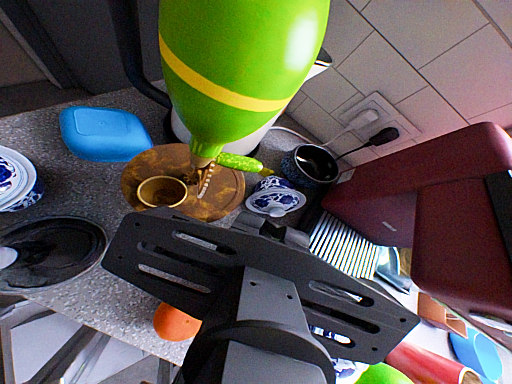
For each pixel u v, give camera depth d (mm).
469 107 281
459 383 230
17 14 718
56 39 818
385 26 253
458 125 307
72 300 174
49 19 725
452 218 139
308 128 458
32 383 171
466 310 114
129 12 146
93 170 224
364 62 297
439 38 239
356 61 301
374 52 281
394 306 74
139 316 190
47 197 195
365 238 333
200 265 92
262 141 377
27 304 612
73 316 170
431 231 142
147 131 264
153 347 186
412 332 352
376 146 383
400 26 247
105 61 779
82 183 214
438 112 305
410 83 291
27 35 784
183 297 79
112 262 78
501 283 95
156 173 150
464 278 106
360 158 458
